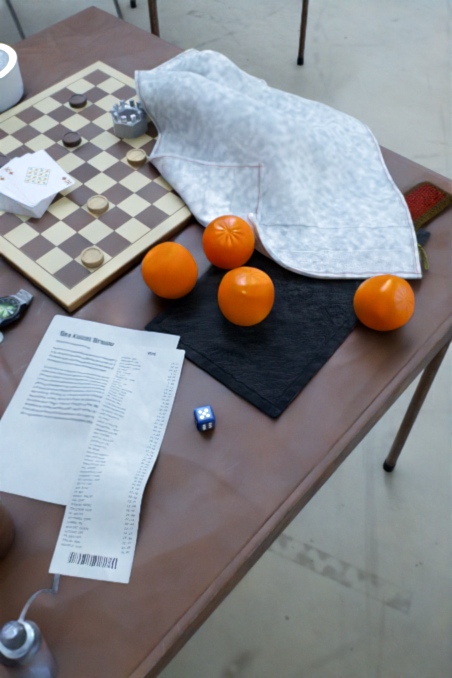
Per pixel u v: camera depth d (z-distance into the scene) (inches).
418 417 57.26
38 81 39.72
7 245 30.52
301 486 23.54
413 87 88.03
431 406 57.92
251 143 31.53
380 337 27.49
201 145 33.28
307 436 24.72
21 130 35.93
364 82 88.96
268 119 31.26
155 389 26.02
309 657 45.78
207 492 23.42
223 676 45.15
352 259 29.50
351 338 27.49
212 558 21.99
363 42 95.23
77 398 25.28
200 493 23.40
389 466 53.34
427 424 56.83
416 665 45.36
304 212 30.79
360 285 27.25
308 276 29.44
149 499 23.30
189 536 22.46
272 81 89.49
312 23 98.79
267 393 25.72
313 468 23.95
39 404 25.62
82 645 20.41
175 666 45.58
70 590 21.43
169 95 33.51
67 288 28.83
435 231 31.28
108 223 31.31
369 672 45.14
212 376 26.44
